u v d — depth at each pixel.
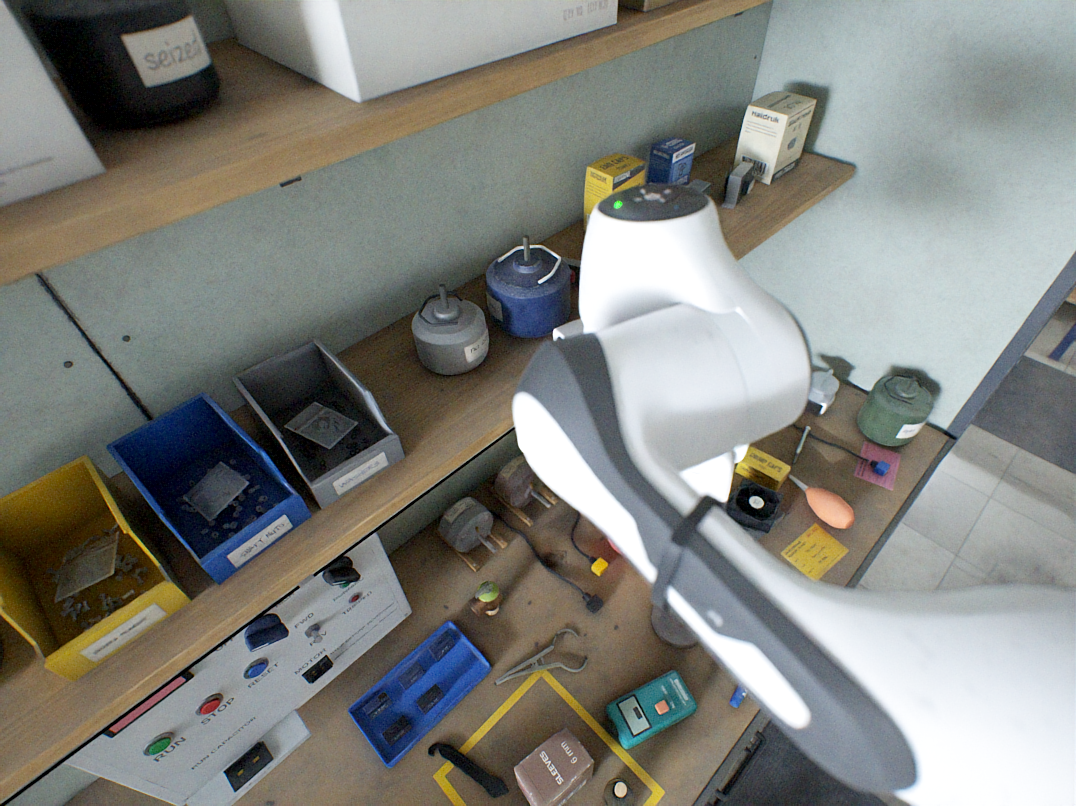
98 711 0.473
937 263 1.108
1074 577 1.932
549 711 0.900
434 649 0.929
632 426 0.290
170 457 0.619
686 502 0.264
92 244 0.307
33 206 0.305
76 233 0.300
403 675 0.912
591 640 0.974
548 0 0.454
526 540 1.099
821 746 0.225
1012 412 2.430
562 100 0.825
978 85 0.926
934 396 1.253
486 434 0.669
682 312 0.334
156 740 0.673
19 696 0.482
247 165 0.342
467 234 0.827
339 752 0.868
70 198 0.311
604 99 0.885
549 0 0.455
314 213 0.649
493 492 1.170
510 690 0.922
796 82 1.114
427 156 0.715
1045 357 2.657
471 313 0.711
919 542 2.031
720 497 0.519
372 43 0.381
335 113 0.385
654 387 0.300
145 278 0.562
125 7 0.328
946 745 0.198
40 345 0.528
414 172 0.714
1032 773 0.187
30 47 0.285
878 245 1.168
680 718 0.869
